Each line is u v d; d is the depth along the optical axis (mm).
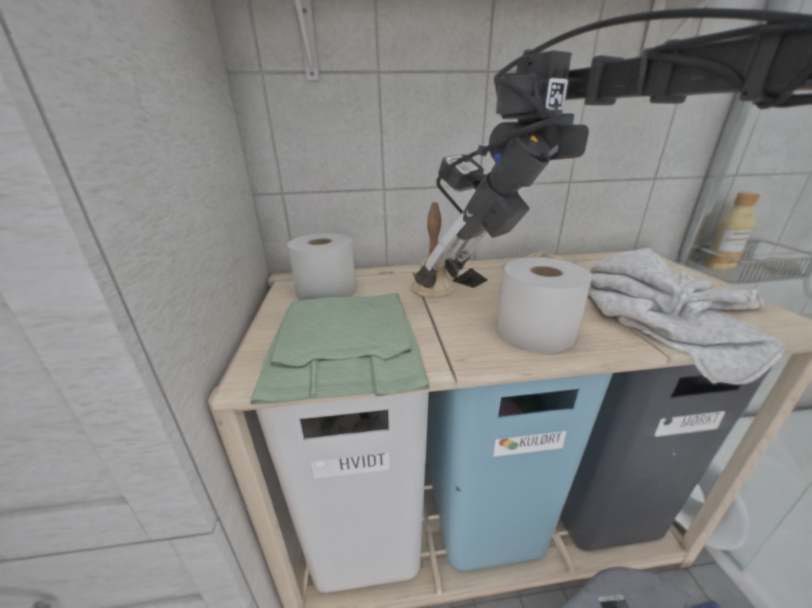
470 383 428
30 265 257
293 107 617
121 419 329
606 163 734
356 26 577
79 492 374
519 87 379
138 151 330
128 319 302
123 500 384
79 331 285
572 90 412
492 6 589
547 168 723
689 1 621
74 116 257
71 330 283
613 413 603
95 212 271
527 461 585
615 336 500
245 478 483
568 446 580
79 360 296
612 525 725
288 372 433
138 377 311
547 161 395
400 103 635
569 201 761
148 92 353
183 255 398
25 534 381
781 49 264
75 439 342
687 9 281
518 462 583
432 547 770
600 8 609
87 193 264
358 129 646
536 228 780
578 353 464
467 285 664
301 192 684
